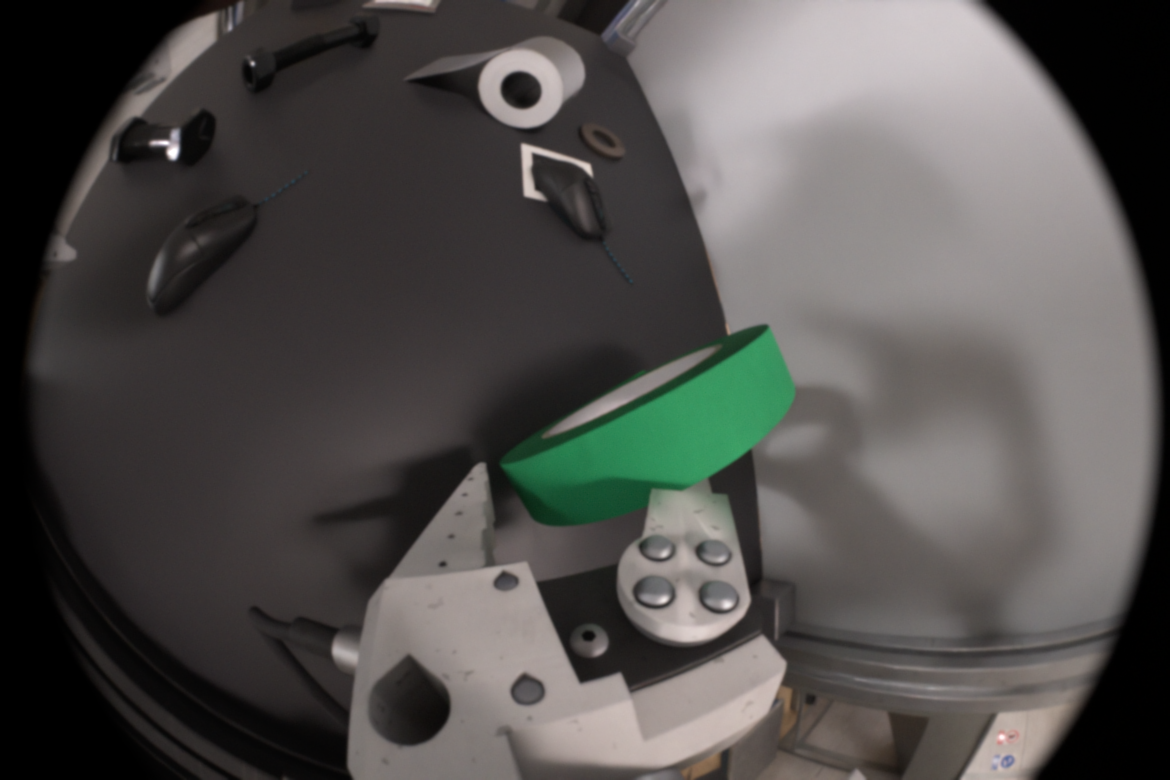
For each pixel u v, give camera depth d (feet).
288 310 0.385
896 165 0.440
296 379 0.385
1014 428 0.311
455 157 0.584
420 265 0.518
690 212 1.017
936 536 0.459
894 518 0.557
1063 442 0.195
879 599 0.557
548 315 0.640
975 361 0.388
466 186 0.589
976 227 0.319
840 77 0.452
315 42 0.299
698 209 1.010
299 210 0.396
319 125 0.408
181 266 0.225
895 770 2.145
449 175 0.571
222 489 0.292
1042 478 0.240
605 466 0.272
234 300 0.327
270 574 0.311
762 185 0.786
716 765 3.614
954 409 0.440
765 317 0.853
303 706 0.270
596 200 0.683
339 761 0.245
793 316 0.778
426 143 0.550
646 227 0.863
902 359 0.541
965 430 0.417
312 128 0.399
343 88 0.433
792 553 0.791
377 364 0.460
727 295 0.958
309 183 0.405
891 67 0.307
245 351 0.338
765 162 0.756
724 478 0.831
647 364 0.754
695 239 0.988
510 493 0.540
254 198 0.339
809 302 0.733
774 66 0.605
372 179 0.479
